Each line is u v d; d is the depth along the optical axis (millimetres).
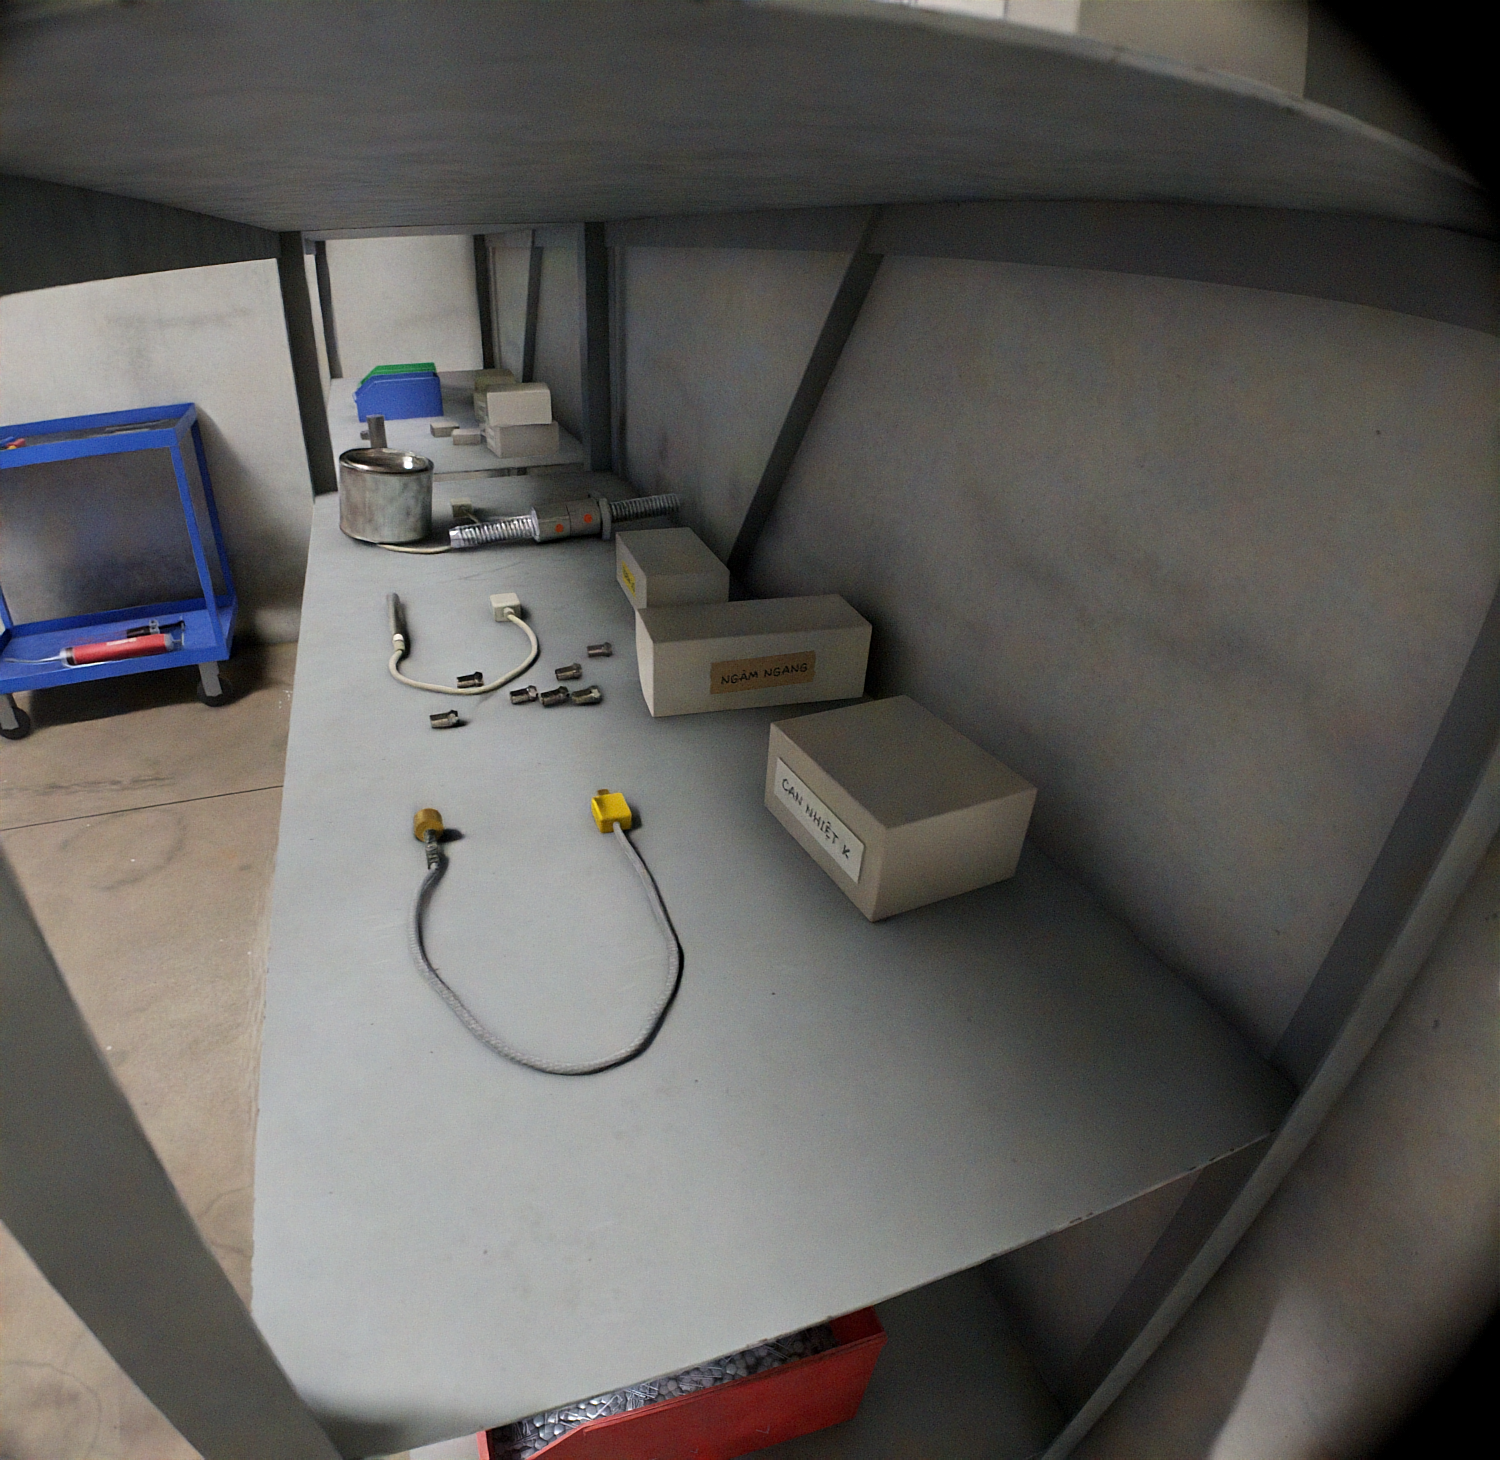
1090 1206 315
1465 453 266
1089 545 456
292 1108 353
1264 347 335
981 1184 325
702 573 770
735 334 847
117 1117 144
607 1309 285
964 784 458
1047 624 499
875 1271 296
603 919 455
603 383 1253
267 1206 314
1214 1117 346
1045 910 461
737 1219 314
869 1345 478
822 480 727
